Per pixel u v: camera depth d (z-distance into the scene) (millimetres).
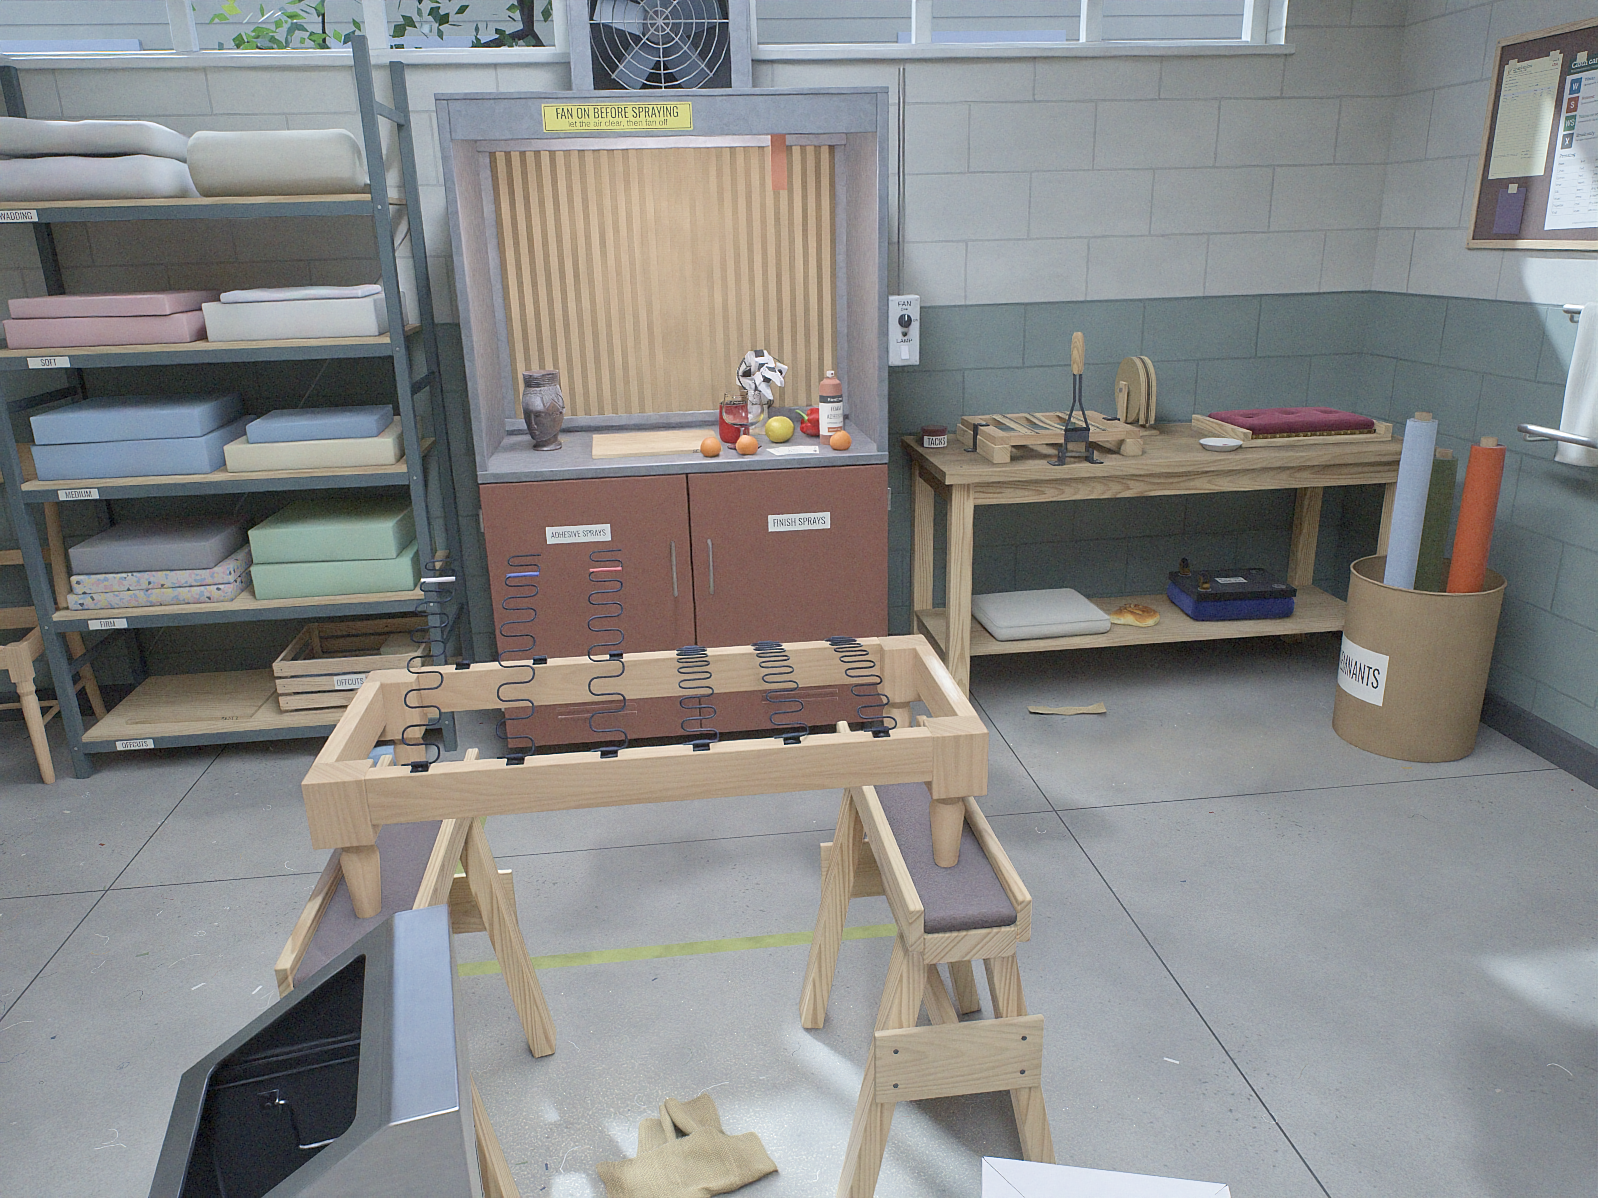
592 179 3317
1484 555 3045
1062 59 3476
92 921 2586
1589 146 2889
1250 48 3510
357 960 1349
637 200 3350
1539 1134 1878
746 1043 2139
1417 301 3588
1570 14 2935
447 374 3546
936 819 1614
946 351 3709
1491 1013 2164
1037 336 3729
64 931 2551
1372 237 3761
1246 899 2548
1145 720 3475
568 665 1849
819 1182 1823
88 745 3256
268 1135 1362
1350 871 2645
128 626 3166
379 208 2913
